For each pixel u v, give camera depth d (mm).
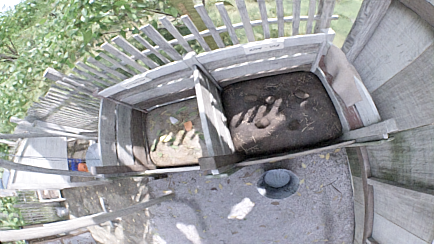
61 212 1515
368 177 790
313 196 1159
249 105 1012
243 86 1085
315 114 911
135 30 1267
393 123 458
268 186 1246
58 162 1003
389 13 281
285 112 943
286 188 1151
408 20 224
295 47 775
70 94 861
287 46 762
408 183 429
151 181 1500
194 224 1276
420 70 305
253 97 991
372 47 510
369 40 501
